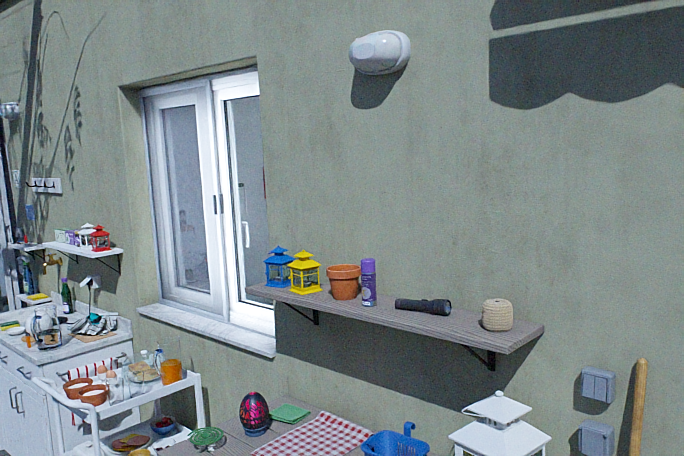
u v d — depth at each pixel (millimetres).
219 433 1978
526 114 1437
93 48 2986
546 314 1475
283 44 2004
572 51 1340
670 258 1259
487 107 1507
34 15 3449
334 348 2042
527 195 1465
